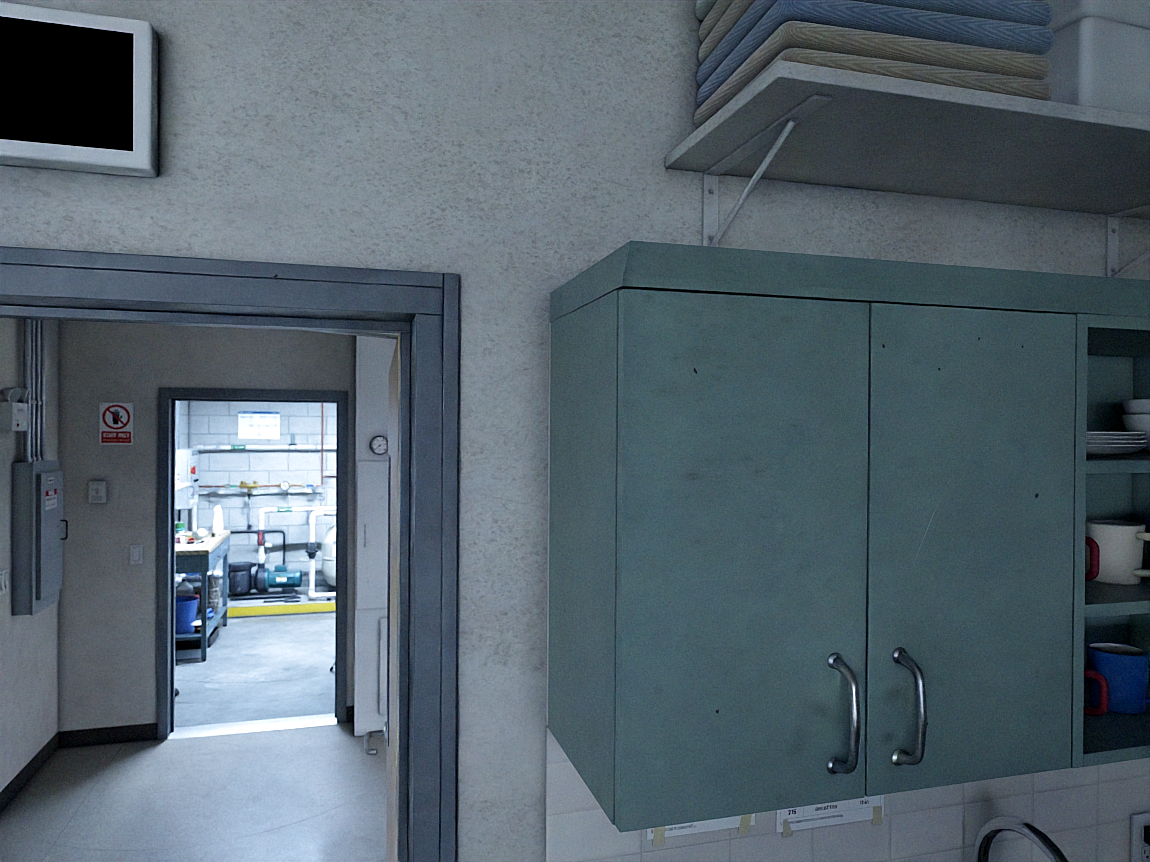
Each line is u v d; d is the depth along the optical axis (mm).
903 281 953
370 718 4768
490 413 1164
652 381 878
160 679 4664
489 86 1160
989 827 1296
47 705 4372
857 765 955
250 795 3973
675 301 885
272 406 8450
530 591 1183
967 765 1000
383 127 1119
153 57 1009
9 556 3868
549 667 1170
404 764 1211
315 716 5046
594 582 960
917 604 978
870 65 966
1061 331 1037
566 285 1088
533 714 1186
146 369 4642
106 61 981
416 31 1130
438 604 1133
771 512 920
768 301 917
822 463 939
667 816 887
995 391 1008
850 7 964
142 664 4648
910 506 974
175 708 5185
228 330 4764
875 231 1345
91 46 976
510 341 1172
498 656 1170
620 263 873
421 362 1124
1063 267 1458
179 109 1046
